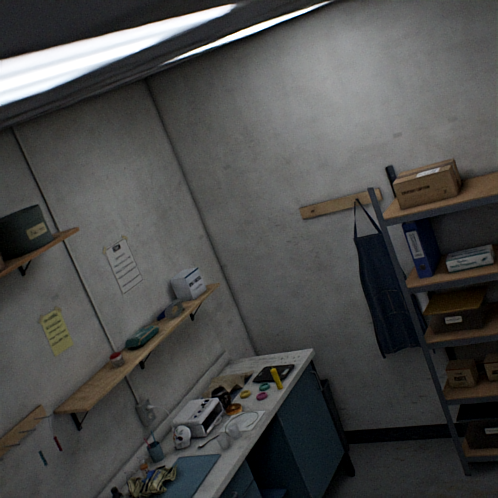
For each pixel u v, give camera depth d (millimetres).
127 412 3873
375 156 4156
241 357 4896
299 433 4164
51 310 3566
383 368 4672
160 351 4200
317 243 4526
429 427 4694
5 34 570
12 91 1335
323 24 3993
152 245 4329
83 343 3703
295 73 4166
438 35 3767
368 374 4737
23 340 3386
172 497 3433
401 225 3912
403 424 4772
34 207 3260
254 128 4406
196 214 4781
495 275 3711
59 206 3750
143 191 4358
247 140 4456
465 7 3663
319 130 4237
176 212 4598
